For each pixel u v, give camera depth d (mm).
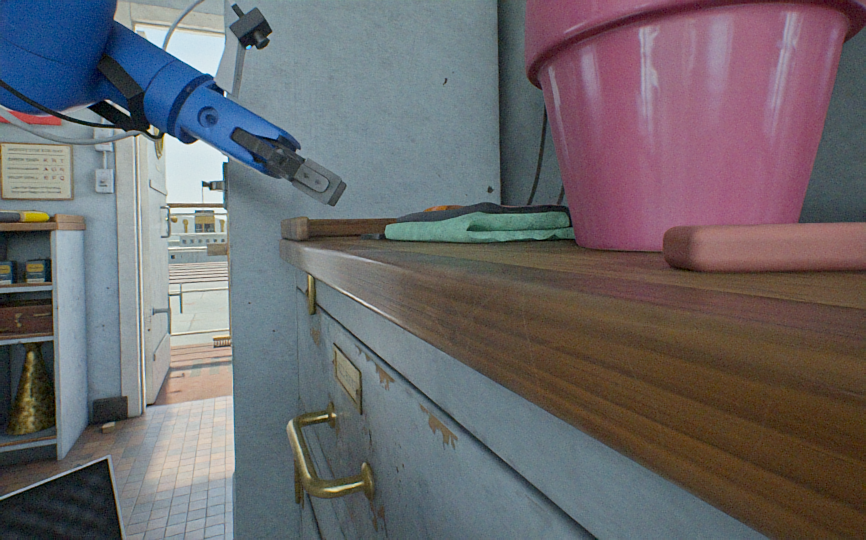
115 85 430
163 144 2863
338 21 748
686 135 178
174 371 2971
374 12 772
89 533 1102
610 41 187
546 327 95
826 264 111
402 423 229
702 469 64
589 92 199
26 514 1029
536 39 216
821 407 51
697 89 174
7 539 989
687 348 66
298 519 723
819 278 103
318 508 467
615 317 79
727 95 172
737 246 113
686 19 171
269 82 707
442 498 187
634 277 112
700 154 178
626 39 183
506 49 887
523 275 120
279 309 712
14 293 2073
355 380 308
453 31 828
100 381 2208
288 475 717
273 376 709
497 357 112
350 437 332
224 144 445
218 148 454
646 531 95
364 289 222
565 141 221
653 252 197
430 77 811
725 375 61
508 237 327
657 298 81
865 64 392
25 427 1888
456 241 323
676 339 68
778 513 55
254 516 698
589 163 207
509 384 109
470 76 841
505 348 109
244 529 692
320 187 455
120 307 2234
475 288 123
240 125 445
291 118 720
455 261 170
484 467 155
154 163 2624
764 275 110
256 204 700
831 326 58
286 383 716
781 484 55
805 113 177
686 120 177
